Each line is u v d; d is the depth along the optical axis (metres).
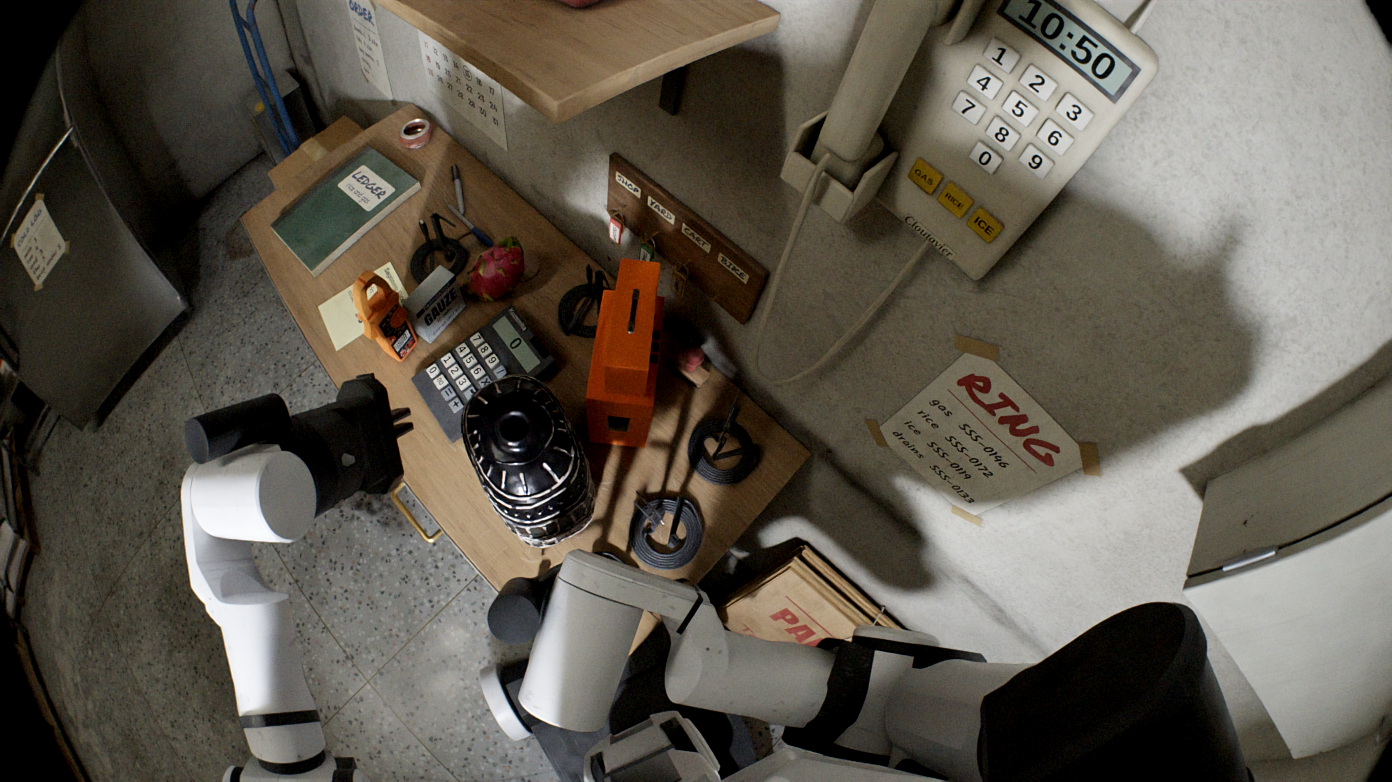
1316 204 0.181
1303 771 0.314
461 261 0.846
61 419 1.062
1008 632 0.776
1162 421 0.377
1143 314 0.340
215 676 1.006
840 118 0.331
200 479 0.284
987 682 0.280
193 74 1.190
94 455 1.095
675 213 0.651
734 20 0.362
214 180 1.637
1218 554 0.294
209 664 1.014
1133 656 0.169
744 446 0.809
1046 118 0.277
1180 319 0.316
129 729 0.747
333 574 1.254
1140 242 0.309
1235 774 0.121
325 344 0.747
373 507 1.360
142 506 1.119
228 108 1.471
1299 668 0.229
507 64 0.297
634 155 0.645
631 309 0.601
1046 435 0.487
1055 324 0.408
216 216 1.612
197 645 1.022
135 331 1.137
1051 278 0.385
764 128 0.487
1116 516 0.477
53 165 0.473
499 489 0.515
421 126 0.957
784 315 0.662
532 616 0.326
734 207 0.592
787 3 0.374
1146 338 0.349
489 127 0.844
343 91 1.335
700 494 0.774
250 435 0.317
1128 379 0.383
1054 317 0.405
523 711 1.059
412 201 0.889
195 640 1.026
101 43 0.587
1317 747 0.213
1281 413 0.276
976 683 0.289
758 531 1.247
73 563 0.890
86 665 0.746
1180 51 0.204
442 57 0.787
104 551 0.988
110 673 0.806
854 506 0.857
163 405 1.275
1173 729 0.133
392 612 1.257
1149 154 0.266
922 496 0.708
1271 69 0.159
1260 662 0.267
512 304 0.841
